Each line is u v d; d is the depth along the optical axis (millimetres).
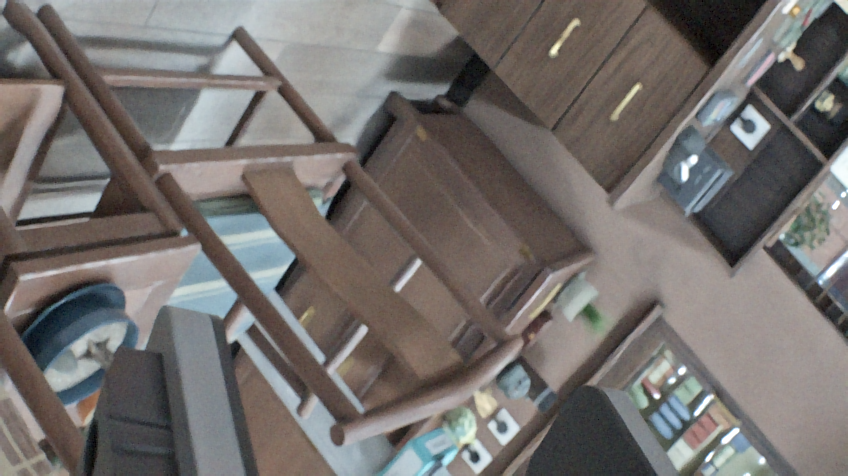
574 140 2360
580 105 2342
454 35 2908
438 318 2833
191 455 86
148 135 2105
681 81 2205
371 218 2918
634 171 2281
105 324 1172
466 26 2479
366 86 2727
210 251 1416
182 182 1525
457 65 3090
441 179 2781
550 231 2878
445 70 3050
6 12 1508
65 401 1249
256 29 2121
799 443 2704
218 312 1892
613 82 2292
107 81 1571
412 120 2803
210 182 1592
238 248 1750
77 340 1145
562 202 3018
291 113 2520
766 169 2665
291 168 1779
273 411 3206
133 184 1386
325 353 3059
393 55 2709
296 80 2415
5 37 1563
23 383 991
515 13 2404
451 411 2915
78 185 2037
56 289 1159
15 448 892
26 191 1557
